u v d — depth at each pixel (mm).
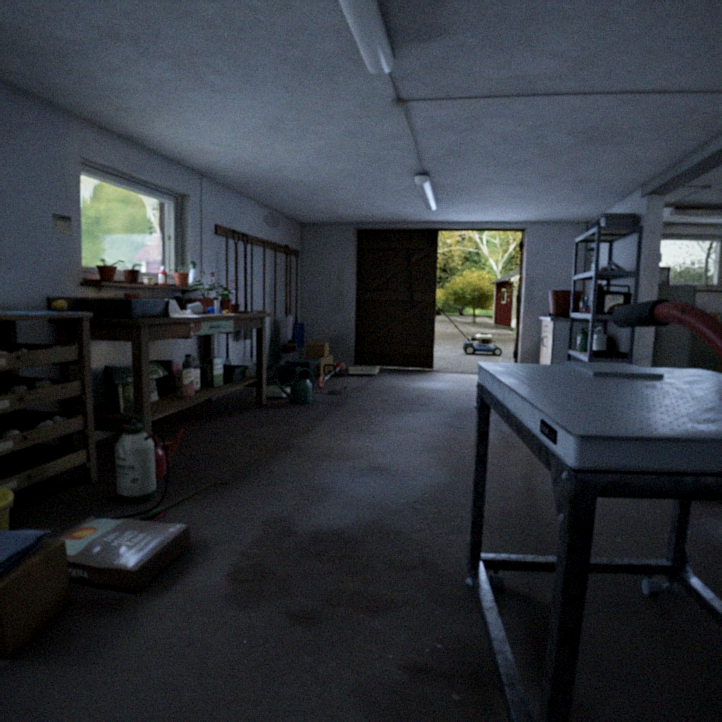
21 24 1880
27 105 2560
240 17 1879
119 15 1848
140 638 1356
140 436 2292
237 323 3943
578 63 2167
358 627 1445
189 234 4277
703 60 2048
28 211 2629
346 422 3968
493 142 3335
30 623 1314
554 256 6436
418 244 7040
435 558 1862
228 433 3551
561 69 2235
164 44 2085
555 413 861
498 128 3061
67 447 2483
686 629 1426
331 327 7203
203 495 2410
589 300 6153
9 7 1755
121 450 2243
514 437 3617
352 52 2154
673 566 1590
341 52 2156
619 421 808
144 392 2791
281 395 4812
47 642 1311
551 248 6433
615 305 4455
